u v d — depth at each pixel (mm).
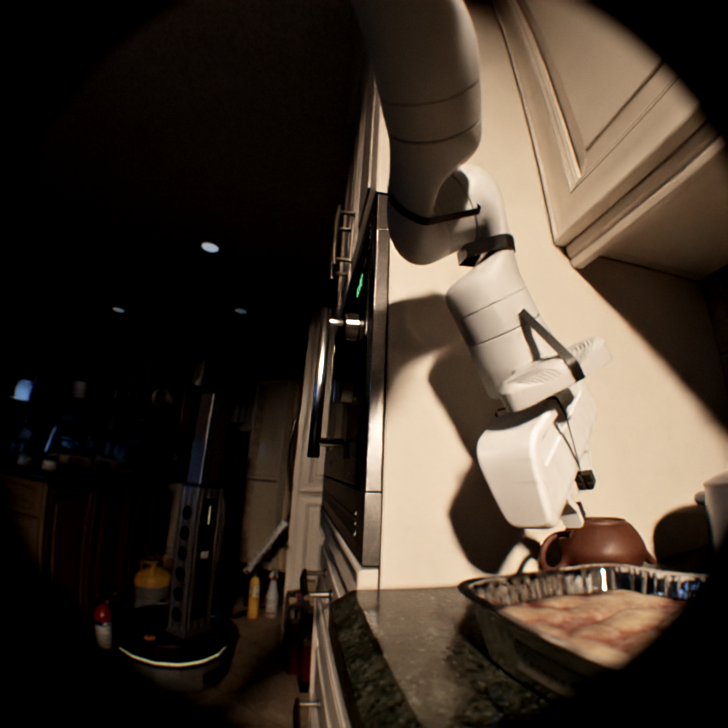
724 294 539
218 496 1623
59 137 1474
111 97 1314
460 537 370
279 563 2963
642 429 460
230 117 1458
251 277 2802
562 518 302
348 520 462
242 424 3832
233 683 1383
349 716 181
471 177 293
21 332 3922
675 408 484
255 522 3154
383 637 231
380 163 519
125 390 1467
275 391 3546
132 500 2037
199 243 2356
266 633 1967
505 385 258
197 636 1349
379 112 561
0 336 3572
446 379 426
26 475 1204
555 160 540
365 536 355
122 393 1450
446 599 312
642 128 368
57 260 2575
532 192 562
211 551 1537
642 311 530
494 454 264
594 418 363
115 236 2292
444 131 225
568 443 299
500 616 169
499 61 684
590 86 455
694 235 470
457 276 477
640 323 520
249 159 1687
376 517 363
